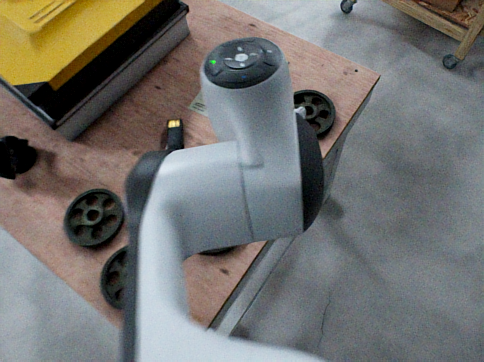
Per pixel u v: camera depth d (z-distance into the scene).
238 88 0.304
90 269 0.689
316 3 2.079
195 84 0.855
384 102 1.770
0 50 0.721
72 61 0.699
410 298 1.396
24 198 0.762
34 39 0.709
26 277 1.538
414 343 1.331
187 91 0.848
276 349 0.186
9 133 0.835
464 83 1.782
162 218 0.296
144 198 0.305
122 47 0.782
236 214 0.308
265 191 0.304
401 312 1.378
